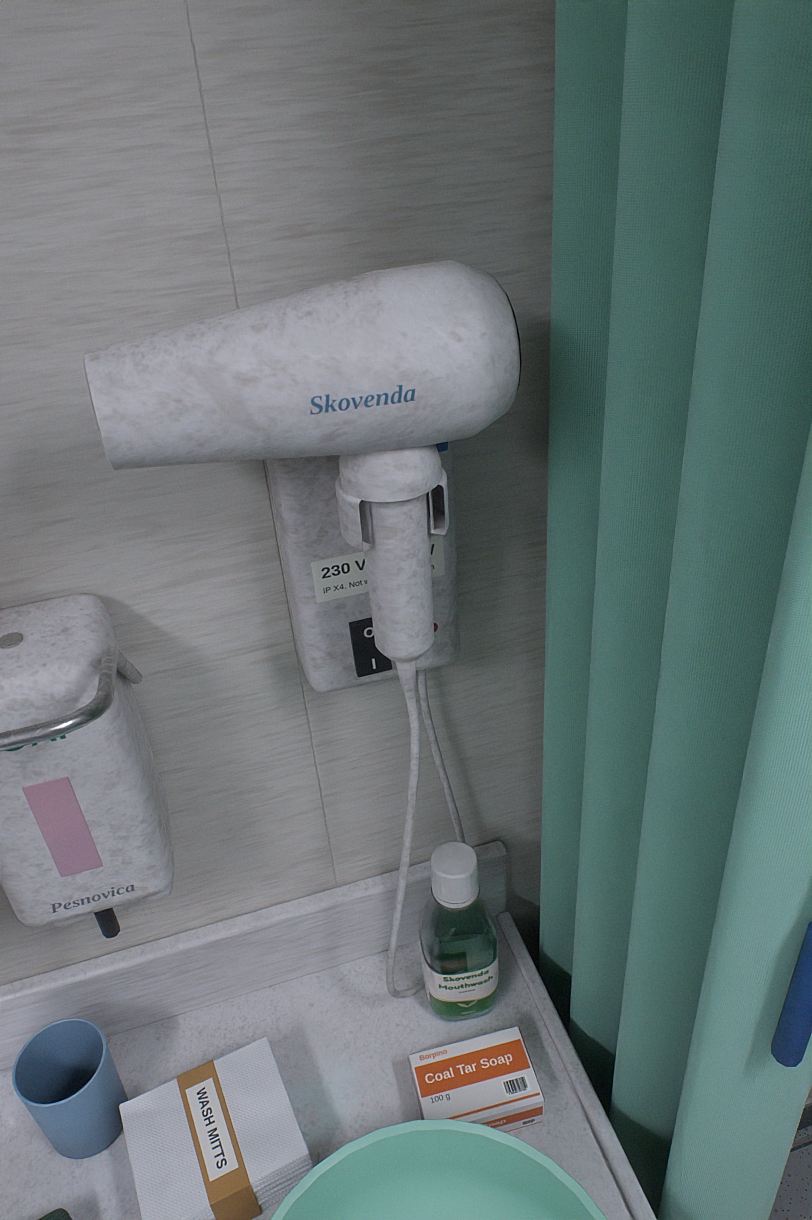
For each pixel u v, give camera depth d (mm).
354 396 406
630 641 540
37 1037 695
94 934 737
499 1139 613
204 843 718
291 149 470
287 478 516
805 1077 574
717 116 380
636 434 464
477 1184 636
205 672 630
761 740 406
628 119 386
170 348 396
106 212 460
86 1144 690
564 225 476
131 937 751
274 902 781
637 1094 710
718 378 375
